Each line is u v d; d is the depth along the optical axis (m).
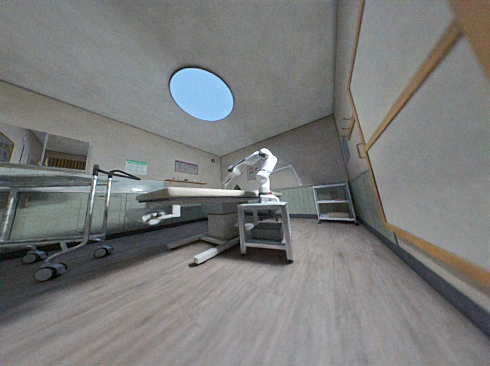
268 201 1.038
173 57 1.248
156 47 1.162
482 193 0.250
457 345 0.324
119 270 0.782
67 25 0.994
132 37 1.084
